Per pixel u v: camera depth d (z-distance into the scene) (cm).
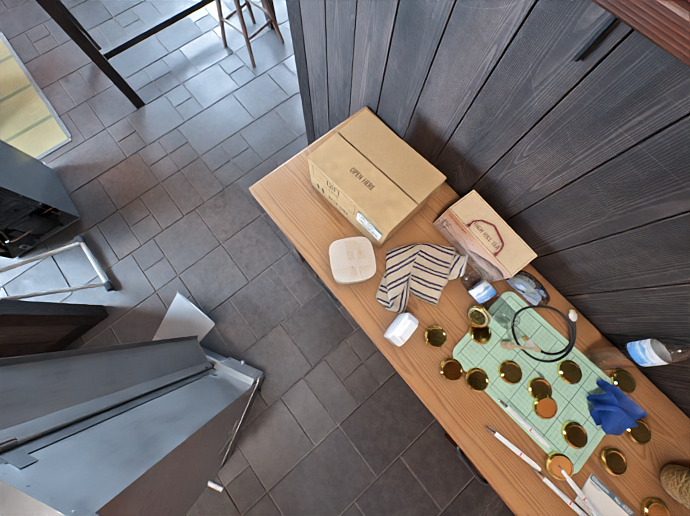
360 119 63.0
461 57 48.8
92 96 179.0
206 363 112.0
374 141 61.5
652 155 36.6
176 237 153.8
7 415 45.4
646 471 56.5
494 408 59.5
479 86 49.6
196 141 170.0
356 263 61.7
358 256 62.1
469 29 44.8
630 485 55.8
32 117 174.2
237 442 128.1
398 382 134.3
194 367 102.6
